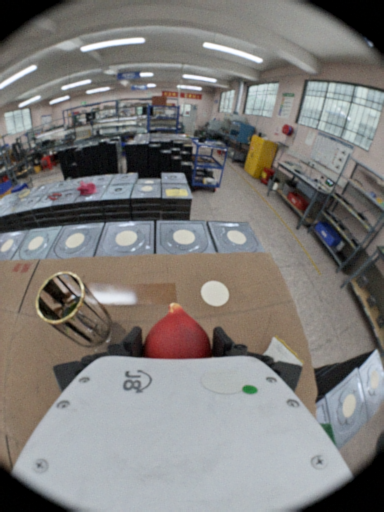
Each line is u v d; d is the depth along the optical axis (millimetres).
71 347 205
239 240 442
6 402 88
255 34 795
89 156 2068
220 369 65
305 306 1366
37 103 3760
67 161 2156
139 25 739
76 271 310
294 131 2456
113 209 741
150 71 3814
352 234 1677
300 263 1793
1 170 2029
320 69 996
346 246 1806
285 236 2148
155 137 2204
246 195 2915
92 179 857
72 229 413
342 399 143
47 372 163
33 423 89
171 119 4017
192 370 66
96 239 391
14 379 127
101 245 378
